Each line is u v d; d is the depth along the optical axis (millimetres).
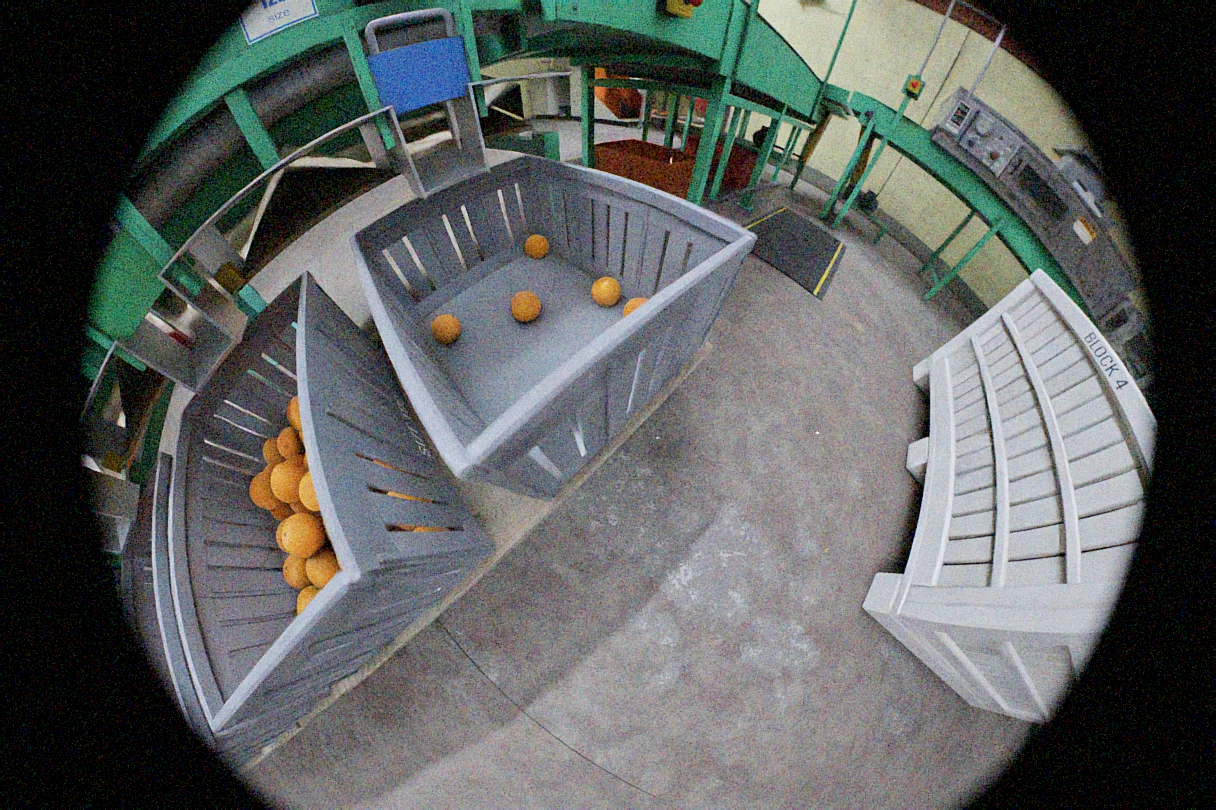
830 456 630
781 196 1628
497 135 364
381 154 249
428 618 255
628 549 518
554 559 499
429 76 153
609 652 411
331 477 125
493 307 509
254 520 185
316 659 88
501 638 406
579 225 468
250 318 504
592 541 522
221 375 158
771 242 1146
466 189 371
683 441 636
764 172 1996
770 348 795
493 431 141
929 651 257
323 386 178
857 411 706
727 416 673
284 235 198
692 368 472
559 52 523
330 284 915
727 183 1504
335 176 249
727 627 437
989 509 248
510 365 445
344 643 118
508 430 143
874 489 583
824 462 622
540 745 283
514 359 451
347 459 160
